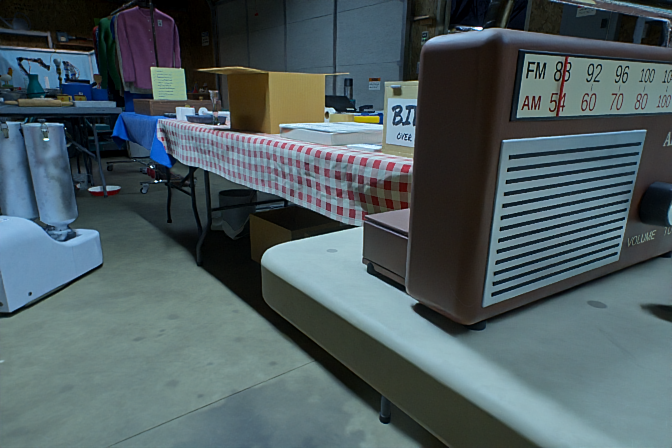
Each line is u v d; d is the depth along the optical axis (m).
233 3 7.564
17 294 1.796
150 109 2.459
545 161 0.248
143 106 2.543
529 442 0.190
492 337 0.255
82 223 3.042
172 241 2.700
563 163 0.257
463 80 0.225
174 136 2.055
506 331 0.262
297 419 1.239
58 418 1.242
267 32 6.838
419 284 0.275
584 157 0.268
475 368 0.226
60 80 4.100
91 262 2.194
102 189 4.014
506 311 0.287
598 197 0.288
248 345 1.596
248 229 2.799
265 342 1.617
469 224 0.236
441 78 0.237
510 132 0.227
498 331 0.262
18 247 1.786
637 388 0.214
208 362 1.495
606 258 0.317
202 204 3.605
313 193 1.186
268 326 1.727
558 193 0.263
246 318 1.787
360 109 3.574
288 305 0.347
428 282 0.268
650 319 0.280
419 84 0.253
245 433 1.187
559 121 0.248
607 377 0.222
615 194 0.299
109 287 2.058
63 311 1.833
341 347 0.295
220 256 2.462
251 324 1.741
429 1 4.423
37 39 8.034
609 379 0.220
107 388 1.364
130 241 2.691
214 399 1.316
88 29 8.439
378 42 4.968
